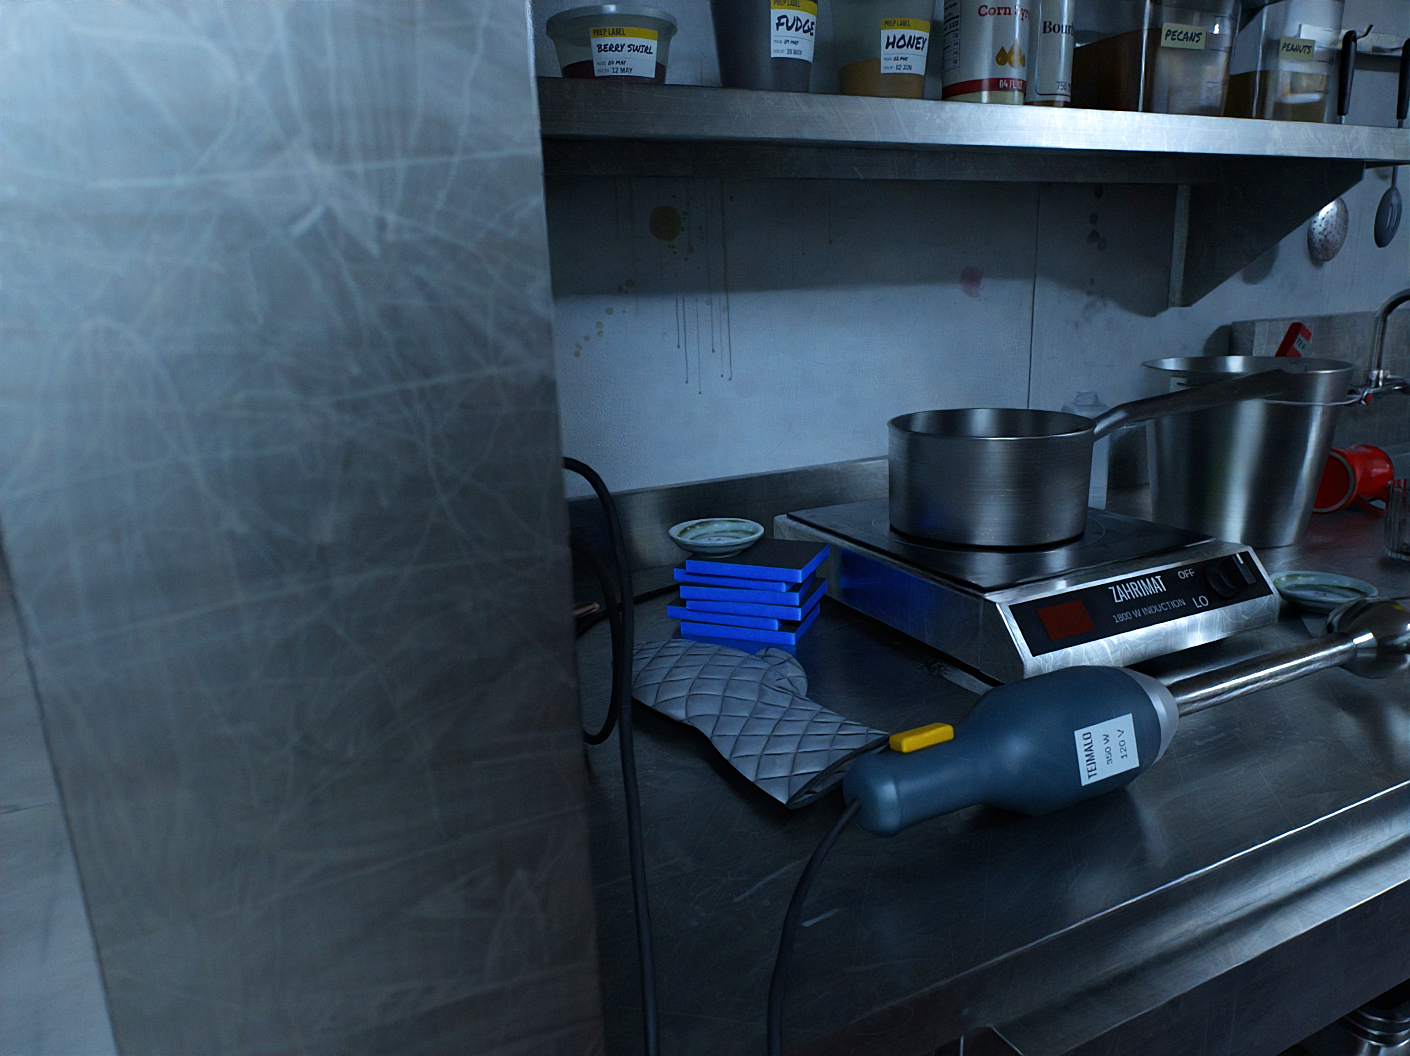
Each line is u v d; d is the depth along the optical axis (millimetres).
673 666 809
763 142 1117
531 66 234
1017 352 1418
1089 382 1496
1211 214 1446
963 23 1011
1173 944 569
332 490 234
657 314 1155
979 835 599
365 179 223
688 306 1170
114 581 218
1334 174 1281
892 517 999
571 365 1121
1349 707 752
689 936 516
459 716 262
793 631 920
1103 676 628
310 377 227
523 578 261
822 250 1236
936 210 1301
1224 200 1425
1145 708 618
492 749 268
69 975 1844
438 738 260
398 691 253
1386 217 1602
